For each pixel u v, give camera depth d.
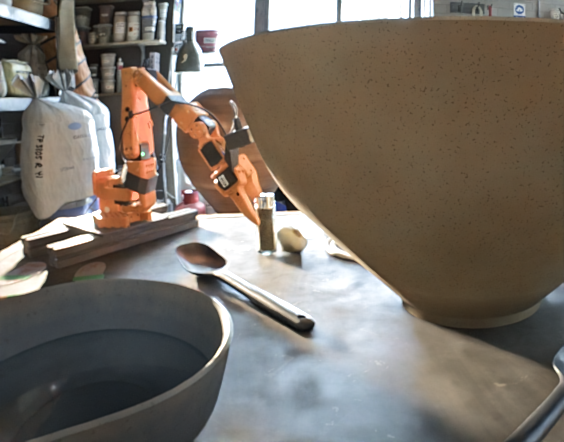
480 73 0.327
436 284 0.470
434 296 0.494
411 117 0.346
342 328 0.523
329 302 0.590
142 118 0.744
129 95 0.708
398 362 0.456
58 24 2.402
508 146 0.351
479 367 0.449
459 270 0.441
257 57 0.378
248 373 0.415
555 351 0.476
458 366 0.451
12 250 0.667
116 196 0.735
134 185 0.724
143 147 0.738
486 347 0.488
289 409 0.367
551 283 0.499
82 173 2.168
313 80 0.356
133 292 0.369
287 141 0.406
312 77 0.355
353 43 0.330
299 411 0.366
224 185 0.731
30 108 1.971
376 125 0.355
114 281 0.366
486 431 0.351
